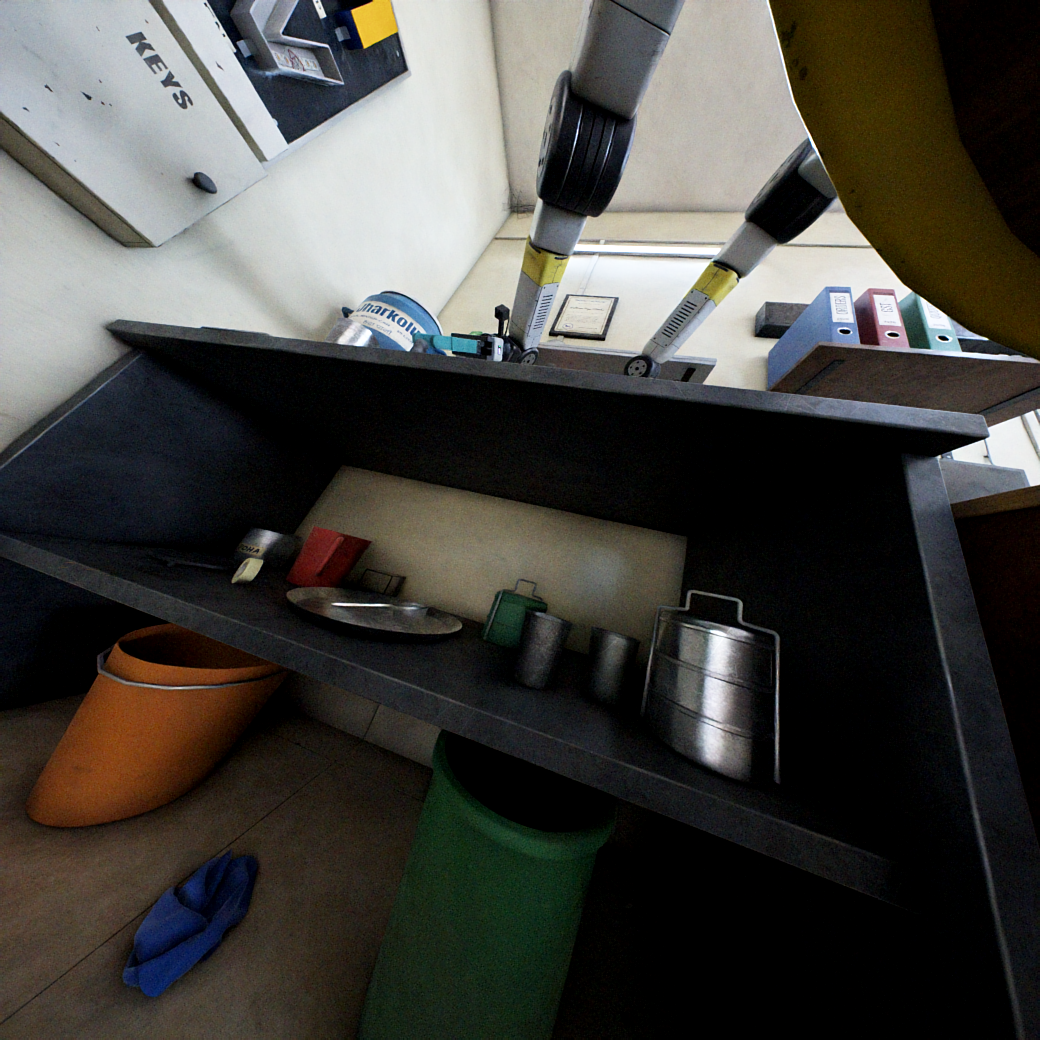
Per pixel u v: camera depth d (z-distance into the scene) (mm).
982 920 178
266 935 311
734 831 225
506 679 378
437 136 1056
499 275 1436
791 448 344
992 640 254
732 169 1351
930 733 223
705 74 1138
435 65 967
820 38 51
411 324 828
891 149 60
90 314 487
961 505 298
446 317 1328
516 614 562
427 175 1063
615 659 395
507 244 1558
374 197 896
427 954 242
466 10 1021
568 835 263
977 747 205
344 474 996
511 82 1274
